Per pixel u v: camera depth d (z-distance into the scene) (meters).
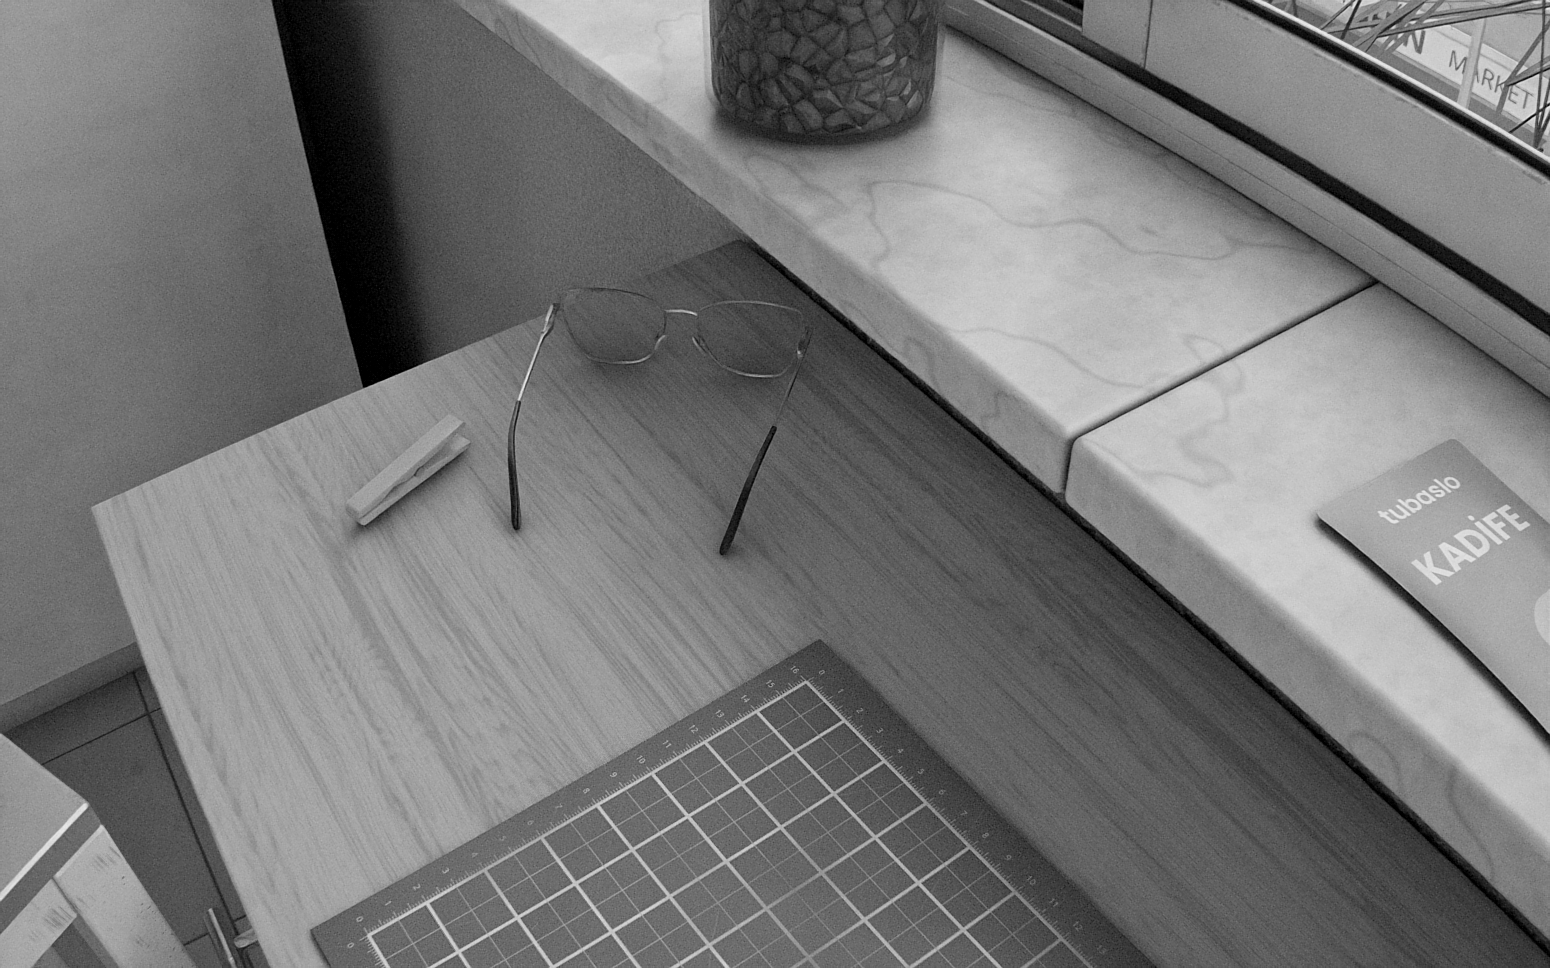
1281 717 0.559
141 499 0.678
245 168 1.312
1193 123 0.579
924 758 0.549
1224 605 0.424
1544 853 0.337
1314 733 0.560
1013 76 0.653
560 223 1.098
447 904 0.506
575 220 1.066
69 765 1.536
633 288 0.792
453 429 0.675
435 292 1.536
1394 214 0.516
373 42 1.369
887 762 0.549
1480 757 0.359
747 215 0.596
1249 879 0.504
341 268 1.961
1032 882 0.506
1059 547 0.634
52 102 1.150
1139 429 0.463
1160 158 0.595
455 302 1.476
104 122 1.194
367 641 0.605
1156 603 0.608
